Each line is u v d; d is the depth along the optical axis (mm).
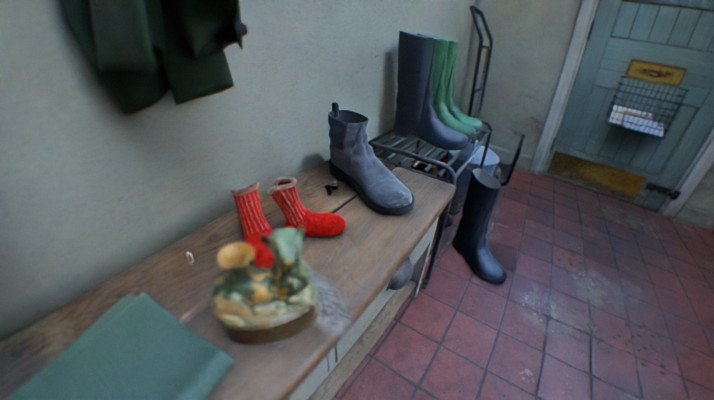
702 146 1074
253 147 591
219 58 355
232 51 465
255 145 594
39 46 245
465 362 702
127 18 206
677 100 1084
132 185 400
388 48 893
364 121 635
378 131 1035
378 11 773
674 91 1016
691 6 895
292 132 674
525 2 1365
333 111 651
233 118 523
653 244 1093
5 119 241
